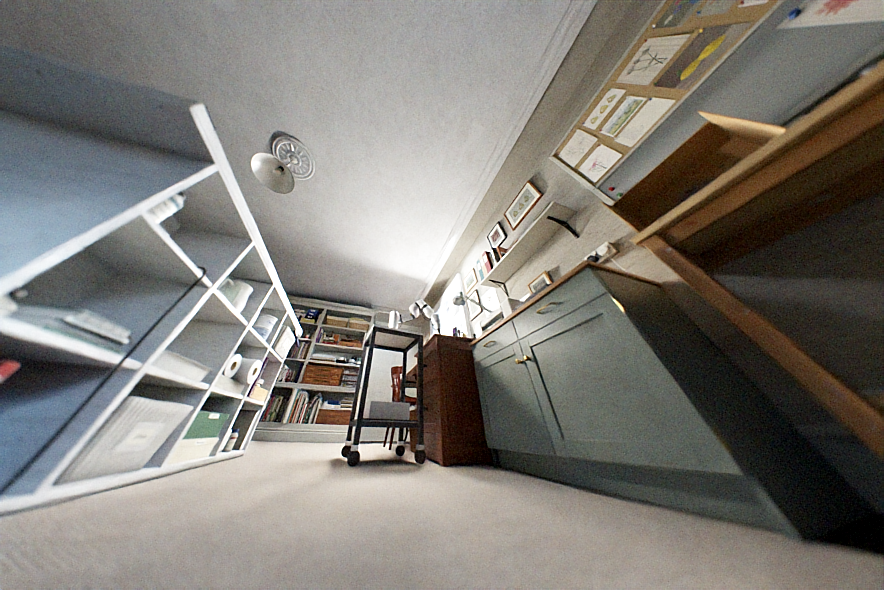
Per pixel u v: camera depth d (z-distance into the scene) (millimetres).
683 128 821
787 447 424
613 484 559
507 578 242
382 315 4153
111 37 1264
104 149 509
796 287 532
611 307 621
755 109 642
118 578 218
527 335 942
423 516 423
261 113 1615
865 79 343
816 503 348
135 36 1263
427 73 1421
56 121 515
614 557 278
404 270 3236
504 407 999
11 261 299
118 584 210
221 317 878
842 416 322
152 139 554
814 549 272
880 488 385
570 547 306
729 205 501
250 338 1084
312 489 586
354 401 1441
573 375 703
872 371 422
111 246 529
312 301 3567
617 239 1020
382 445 2202
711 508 395
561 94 1491
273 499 492
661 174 774
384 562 271
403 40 1292
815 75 542
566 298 781
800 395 498
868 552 258
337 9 1189
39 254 317
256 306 1024
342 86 1483
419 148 1825
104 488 471
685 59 847
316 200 2260
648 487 490
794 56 580
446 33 1264
